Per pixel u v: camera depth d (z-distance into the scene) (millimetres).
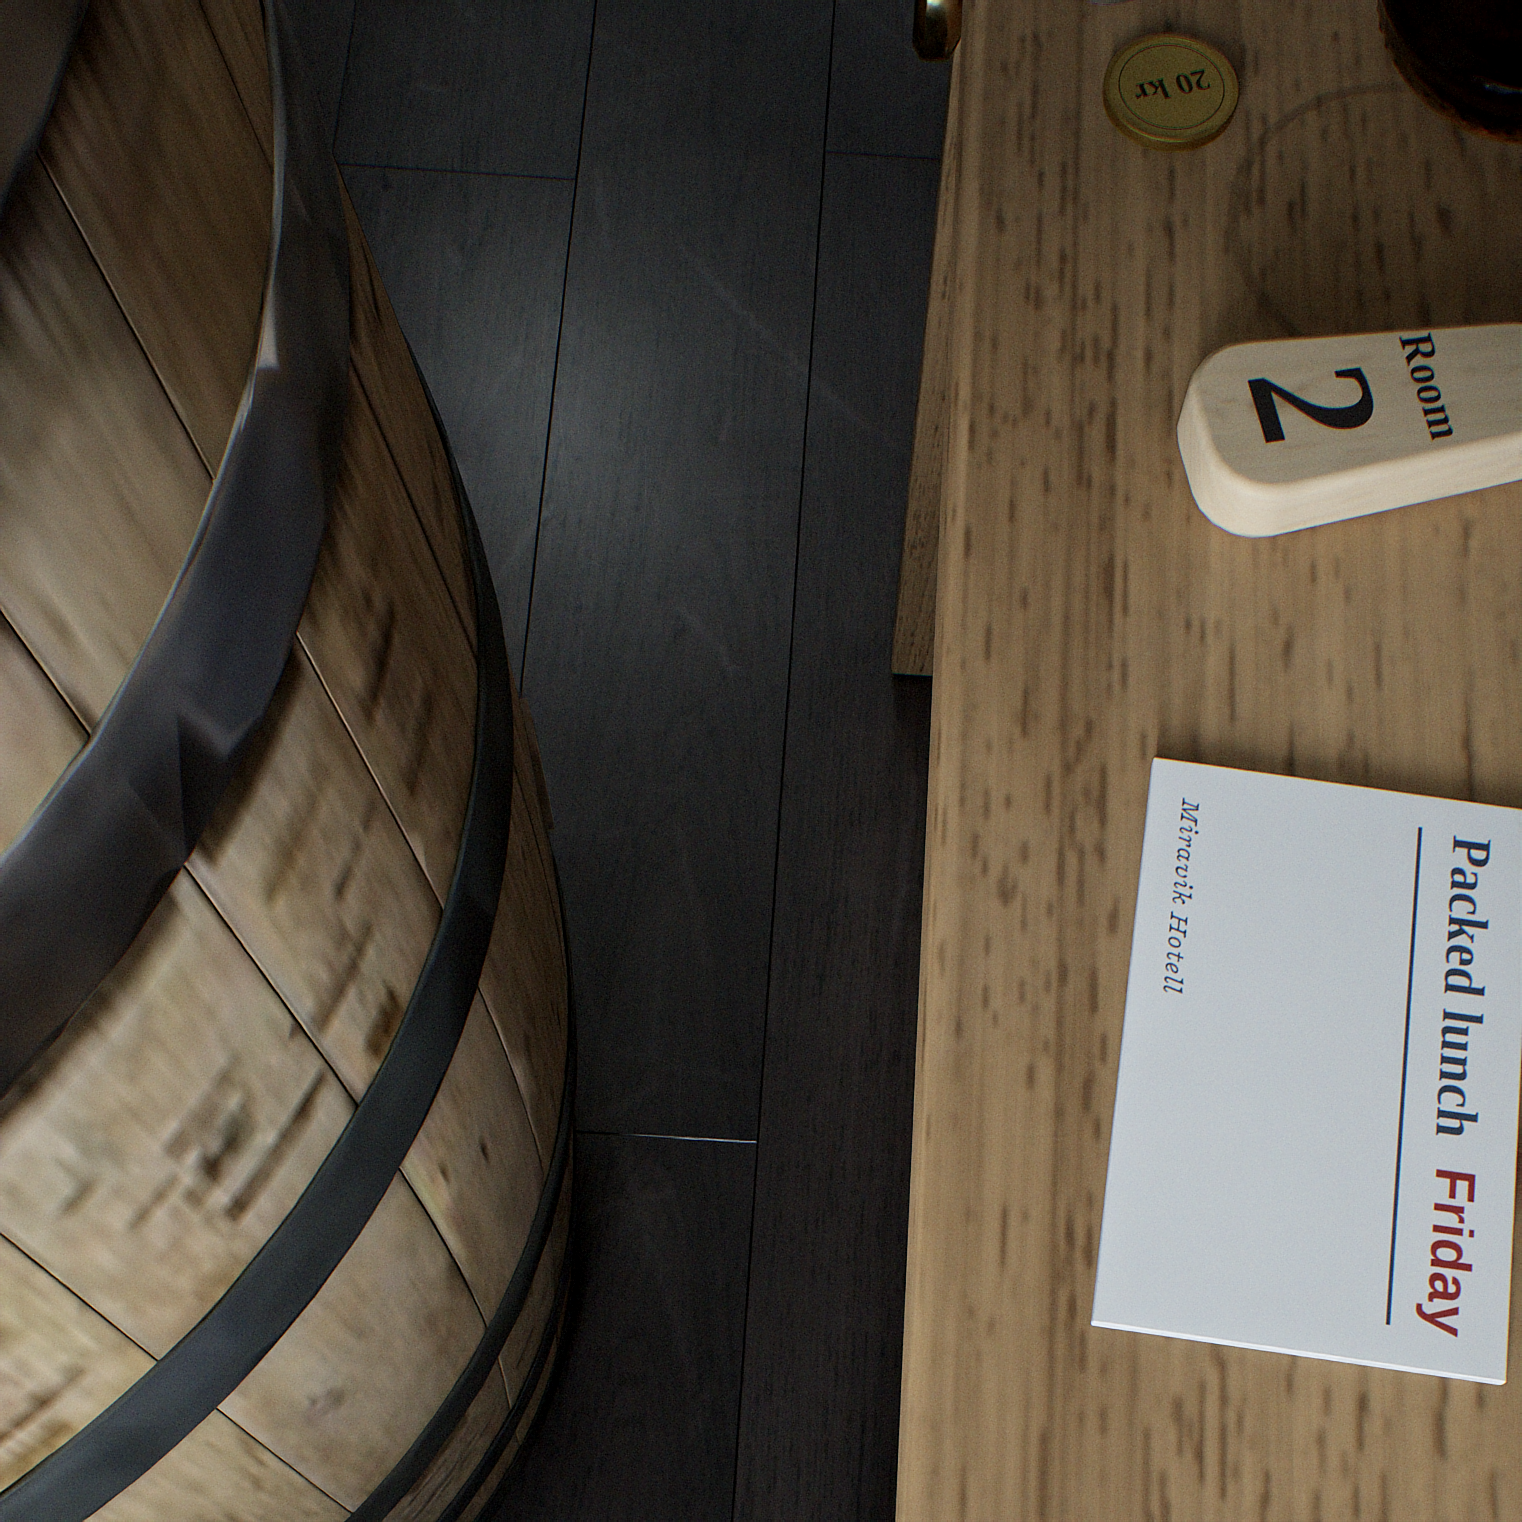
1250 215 333
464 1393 761
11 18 291
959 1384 277
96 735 363
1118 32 343
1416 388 310
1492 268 331
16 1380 463
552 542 1250
